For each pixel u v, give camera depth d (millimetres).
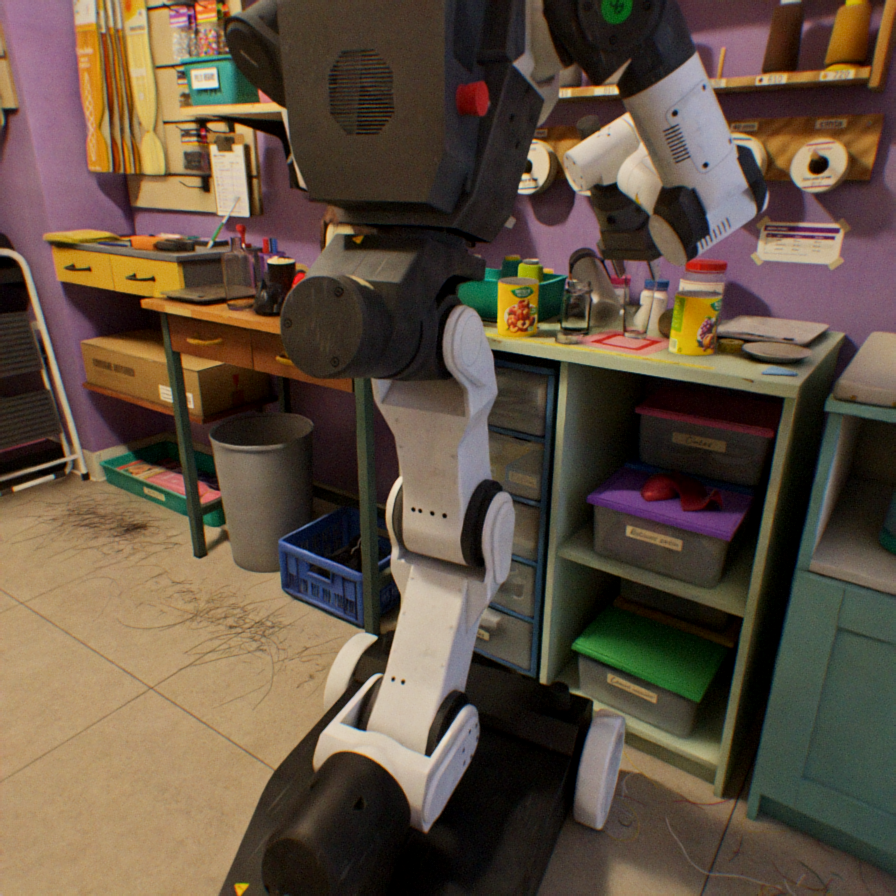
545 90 860
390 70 723
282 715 1576
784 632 1174
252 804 1358
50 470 2774
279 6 751
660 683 1400
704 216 859
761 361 1190
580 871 1235
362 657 1438
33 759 1461
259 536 2073
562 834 1302
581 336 1303
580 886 1210
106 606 1963
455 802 1159
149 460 2864
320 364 751
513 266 1532
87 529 2379
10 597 2004
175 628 1871
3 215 2568
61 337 2592
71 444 2794
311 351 754
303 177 811
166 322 1936
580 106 1579
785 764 1244
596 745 1250
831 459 1072
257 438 2240
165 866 1240
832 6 1277
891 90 1263
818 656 1153
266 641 1818
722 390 1580
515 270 1535
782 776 1254
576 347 1275
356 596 1845
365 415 1602
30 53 2265
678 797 1382
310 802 935
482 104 732
